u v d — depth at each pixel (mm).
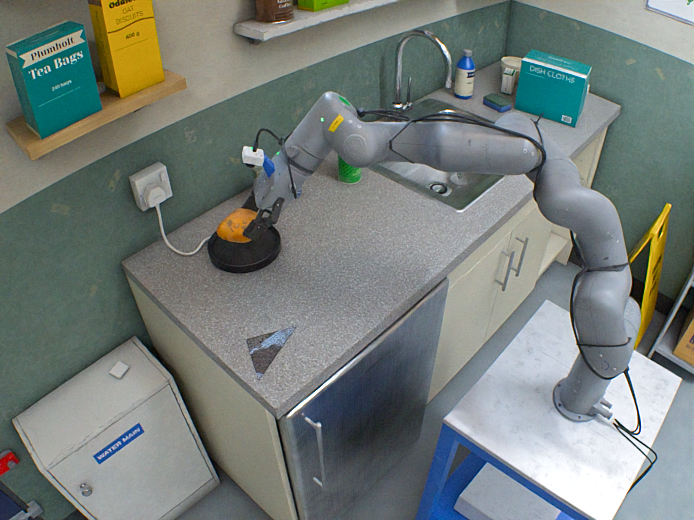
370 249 1315
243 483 1683
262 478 1419
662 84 1801
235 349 1091
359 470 1537
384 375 1304
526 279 2085
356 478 1557
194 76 1202
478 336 1930
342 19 1461
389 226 1380
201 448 1590
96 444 1226
